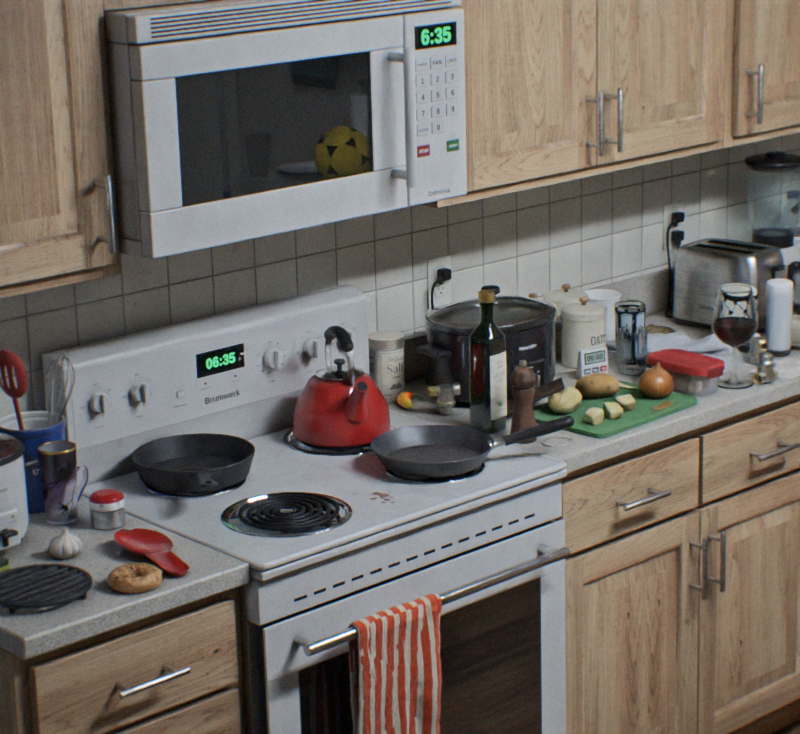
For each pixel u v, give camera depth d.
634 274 4.949
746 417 4.358
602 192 4.816
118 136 3.466
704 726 4.426
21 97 3.316
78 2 3.355
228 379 4.026
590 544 4.049
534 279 4.709
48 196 3.385
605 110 4.282
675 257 5.044
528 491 3.852
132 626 3.321
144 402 3.866
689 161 5.012
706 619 4.360
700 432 4.258
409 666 3.608
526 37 4.083
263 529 3.574
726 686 4.459
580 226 4.784
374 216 4.333
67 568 3.377
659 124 4.414
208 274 4.056
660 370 4.233
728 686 4.462
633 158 4.402
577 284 4.814
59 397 3.784
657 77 4.378
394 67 3.757
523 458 3.926
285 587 3.472
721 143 4.598
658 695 4.295
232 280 4.101
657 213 4.966
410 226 4.409
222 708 3.461
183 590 3.335
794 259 4.974
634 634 4.201
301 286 4.229
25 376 3.581
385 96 3.755
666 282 5.005
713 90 4.512
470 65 3.990
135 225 3.482
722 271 4.752
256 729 3.534
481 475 3.835
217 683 3.443
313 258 4.237
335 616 3.552
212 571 3.389
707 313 4.804
